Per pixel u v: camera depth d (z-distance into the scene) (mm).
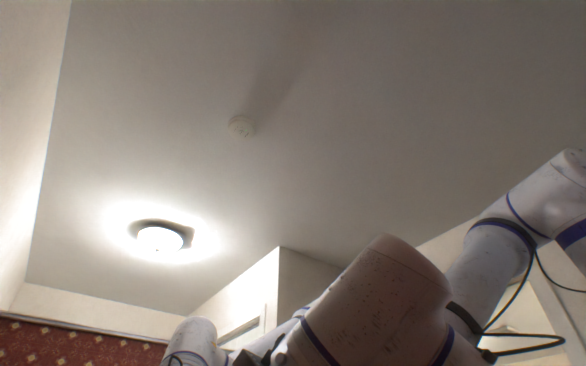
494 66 1203
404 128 1426
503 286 596
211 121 1403
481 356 314
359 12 1063
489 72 1222
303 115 1376
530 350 324
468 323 501
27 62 937
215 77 1243
